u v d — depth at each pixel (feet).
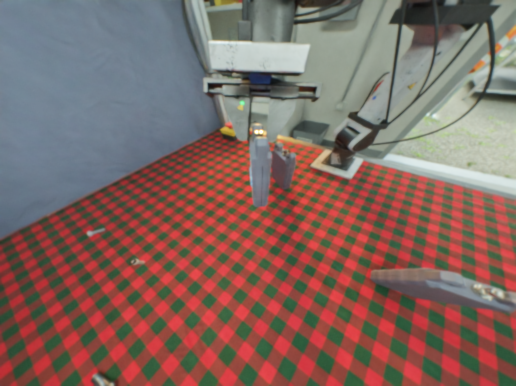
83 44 1.146
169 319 0.945
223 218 1.411
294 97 0.657
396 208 1.392
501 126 7.059
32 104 1.130
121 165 1.792
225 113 2.346
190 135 2.265
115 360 0.840
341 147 1.525
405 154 6.047
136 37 1.332
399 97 1.094
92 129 1.442
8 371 0.832
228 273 1.102
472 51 3.165
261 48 0.467
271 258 1.156
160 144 1.992
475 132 6.836
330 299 0.973
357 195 1.512
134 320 0.950
